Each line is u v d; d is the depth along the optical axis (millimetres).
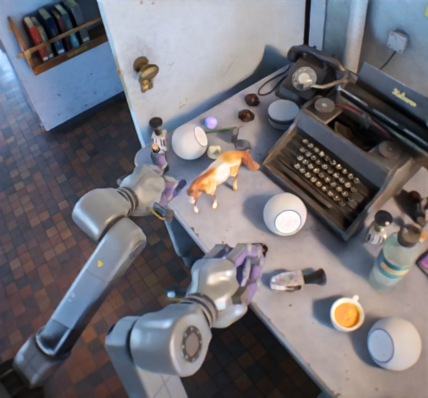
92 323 1495
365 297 791
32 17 1856
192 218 988
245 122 1212
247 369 1322
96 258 683
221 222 971
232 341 1403
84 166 2120
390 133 925
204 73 1358
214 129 1204
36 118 2211
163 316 495
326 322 764
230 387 1282
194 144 1074
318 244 898
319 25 1515
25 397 658
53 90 2155
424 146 861
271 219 888
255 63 1491
